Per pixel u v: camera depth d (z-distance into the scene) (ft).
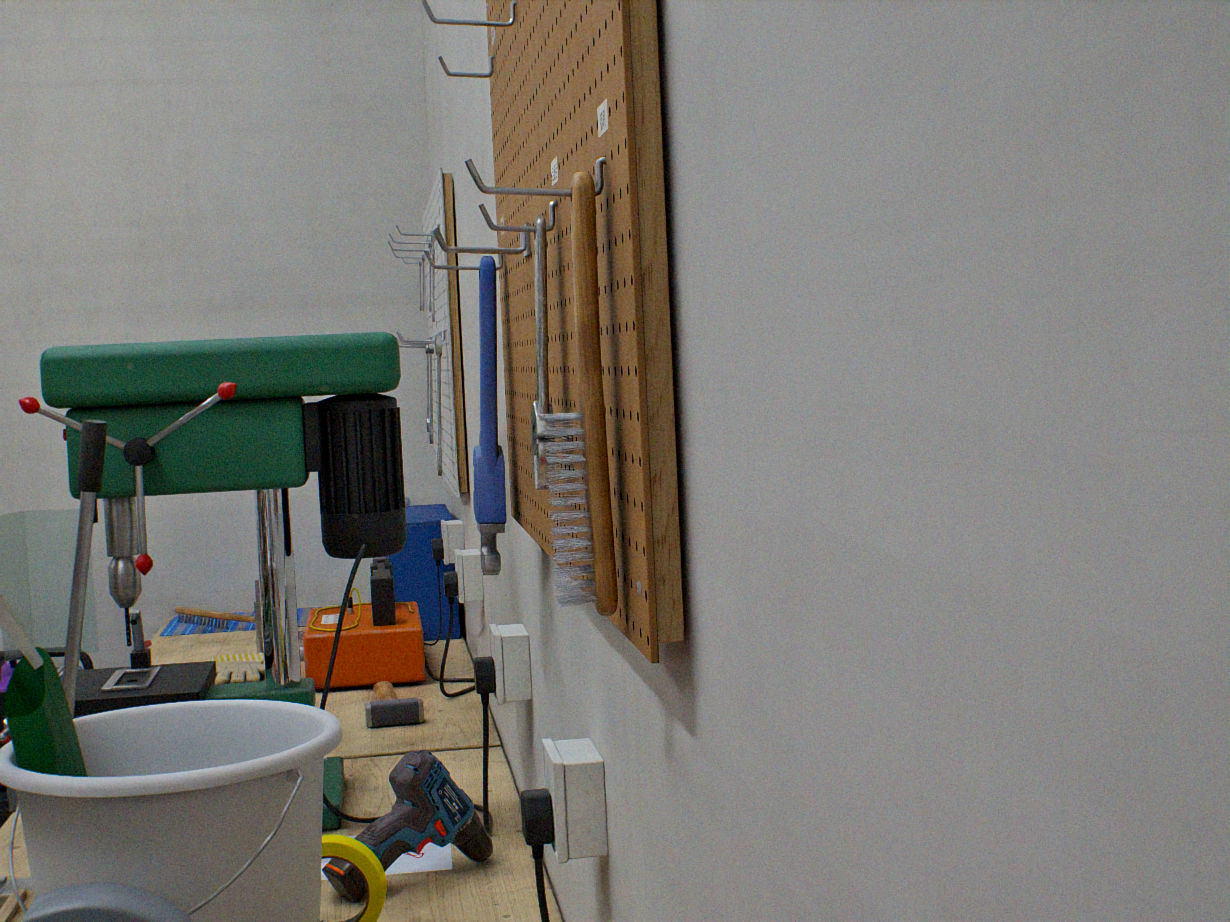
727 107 2.450
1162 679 1.171
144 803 4.159
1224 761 1.088
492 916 5.571
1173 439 1.136
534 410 3.962
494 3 5.374
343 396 6.927
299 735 4.887
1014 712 1.455
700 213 2.690
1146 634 1.192
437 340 9.944
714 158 2.560
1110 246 1.215
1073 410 1.297
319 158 12.982
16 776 4.217
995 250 1.440
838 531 1.985
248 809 4.280
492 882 5.938
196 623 12.008
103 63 12.672
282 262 12.984
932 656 1.667
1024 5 1.345
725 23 2.431
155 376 6.650
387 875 6.073
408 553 11.157
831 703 2.059
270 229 12.954
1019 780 1.451
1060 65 1.283
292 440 6.818
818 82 1.960
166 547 12.969
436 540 10.914
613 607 3.153
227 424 6.772
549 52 3.938
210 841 4.226
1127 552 1.216
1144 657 1.197
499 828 6.626
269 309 12.990
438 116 11.159
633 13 2.895
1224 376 1.062
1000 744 1.493
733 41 2.386
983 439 1.494
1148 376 1.167
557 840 4.292
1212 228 1.066
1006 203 1.408
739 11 2.338
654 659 2.936
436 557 10.901
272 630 6.957
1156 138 1.134
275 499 6.925
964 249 1.514
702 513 2.814
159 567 12.969
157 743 4.989
